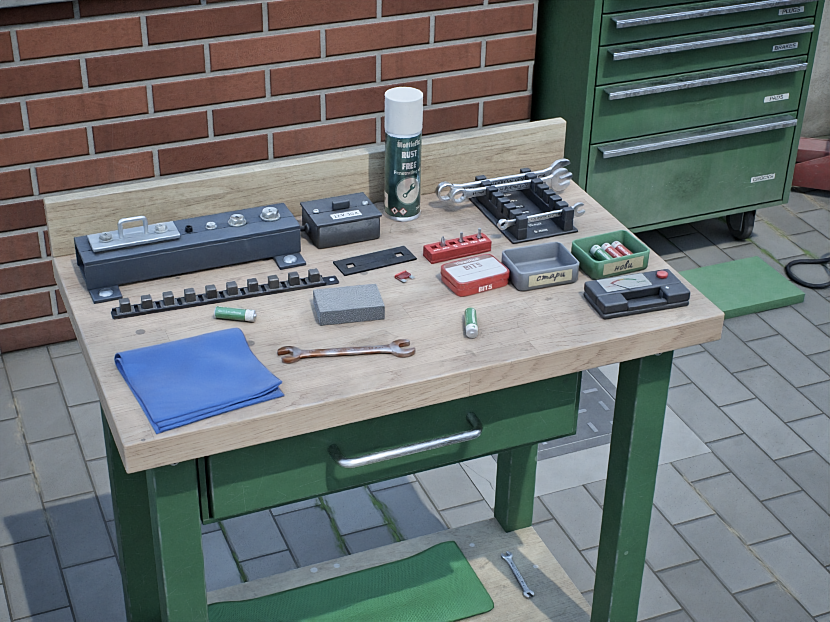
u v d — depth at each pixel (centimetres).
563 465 274.5
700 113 322.3
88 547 251.6
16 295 299.6
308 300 169.6
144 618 206.6
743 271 338.6
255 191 184.3
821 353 311.7
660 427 180.9
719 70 318.2
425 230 185.9
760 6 309.9
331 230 179.9
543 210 190.0
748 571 248.9
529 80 323.3
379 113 312.1
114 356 156.2
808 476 273.0
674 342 167.7
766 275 337.0
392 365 157.4
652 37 306.3
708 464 275.8
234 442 149.1
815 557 252.5
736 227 355.3
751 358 309.5
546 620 210.7
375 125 313.2
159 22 281.6
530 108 327.3
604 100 309.8
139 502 195.5
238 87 295.5
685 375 303.1
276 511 261.0
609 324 165.9
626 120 315.0
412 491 266.8
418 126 181.6
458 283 169.8
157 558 162.6
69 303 168.6
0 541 252.6
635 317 167.3
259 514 260.2
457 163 194.7
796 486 270.2
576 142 315.8
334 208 182.1
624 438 181.6
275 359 158.1
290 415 150.3
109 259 168.9
